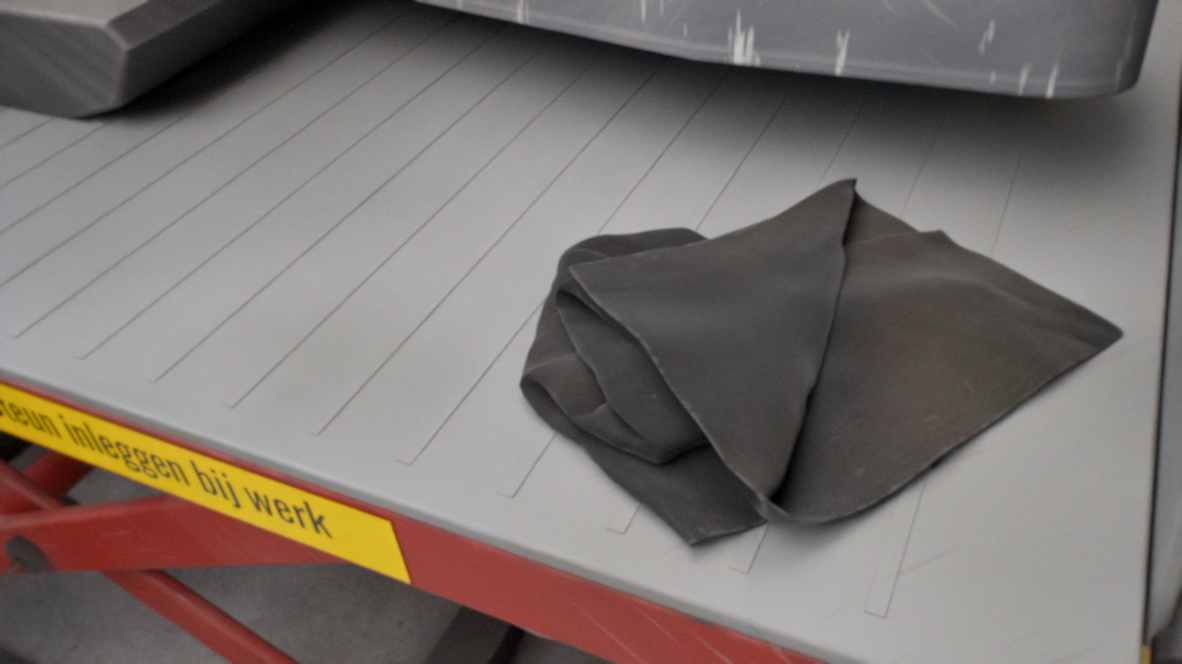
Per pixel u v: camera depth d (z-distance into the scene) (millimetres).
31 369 396
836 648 270
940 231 407
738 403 312
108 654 1055
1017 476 310
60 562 732
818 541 298
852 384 335
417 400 362
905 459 313
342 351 388
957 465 316
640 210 449
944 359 341
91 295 433
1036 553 288
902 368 341
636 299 361
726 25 440
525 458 334
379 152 514
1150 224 408
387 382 371
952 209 428
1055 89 396
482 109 542
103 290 435
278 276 432
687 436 318
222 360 390
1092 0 378
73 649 1063
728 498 310
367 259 437
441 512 319
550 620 327
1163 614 270
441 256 434
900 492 309
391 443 346
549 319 379
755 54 440
